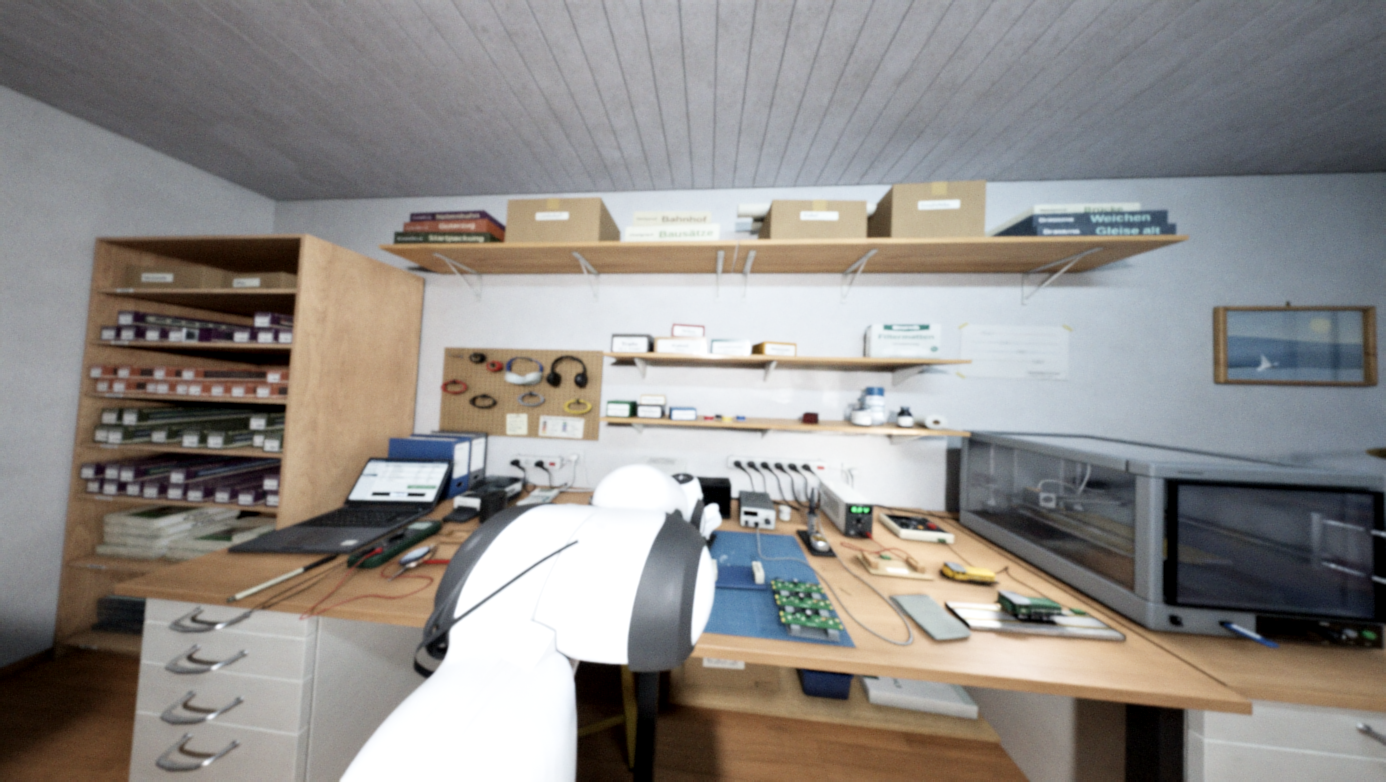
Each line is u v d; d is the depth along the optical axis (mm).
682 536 198
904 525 848
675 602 156
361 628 649
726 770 681
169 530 947
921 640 493
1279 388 968
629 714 692
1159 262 1009
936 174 1030
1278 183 986
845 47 653
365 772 100
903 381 1017
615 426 1148
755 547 758
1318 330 958
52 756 672
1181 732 448
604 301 1167
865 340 1081
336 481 961
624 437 1144
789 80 727
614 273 1157
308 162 1060
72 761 665
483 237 980
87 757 672
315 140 959
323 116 868
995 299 1048
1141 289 1011
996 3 571
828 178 1065
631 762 676
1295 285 973
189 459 979
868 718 715
